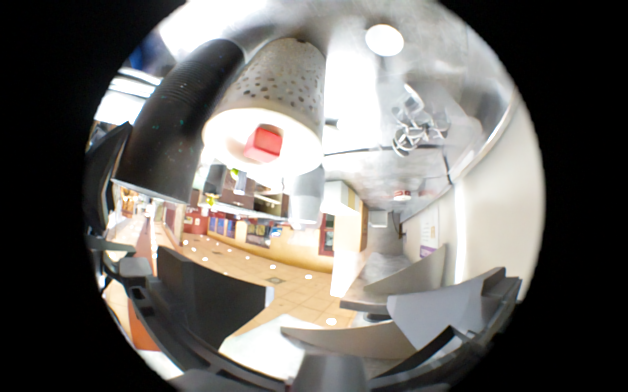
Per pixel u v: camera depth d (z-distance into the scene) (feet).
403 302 0.205
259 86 0.234
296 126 0.265
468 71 0.167
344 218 3.126
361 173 1.646
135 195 0.538
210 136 0.286
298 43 0.312
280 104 0.241
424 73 0.356
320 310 8.629
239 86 0.237
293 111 0.256
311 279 15.909
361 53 0.375
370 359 0.475
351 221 3.037
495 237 0.288
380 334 0.537
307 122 0.282
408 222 3.267
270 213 9.260
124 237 5.663
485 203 0.416
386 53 0.291
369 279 1.585
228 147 0.393
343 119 0.835
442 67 0.265
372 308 0.920
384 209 3.818
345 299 1.051
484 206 0.426
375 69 0.441
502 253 0.198
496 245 0.266
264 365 0.411
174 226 15.940
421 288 0.949
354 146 1.127
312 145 0.330
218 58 0.265
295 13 0.204
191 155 0.305
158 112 0.166
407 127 0.589
